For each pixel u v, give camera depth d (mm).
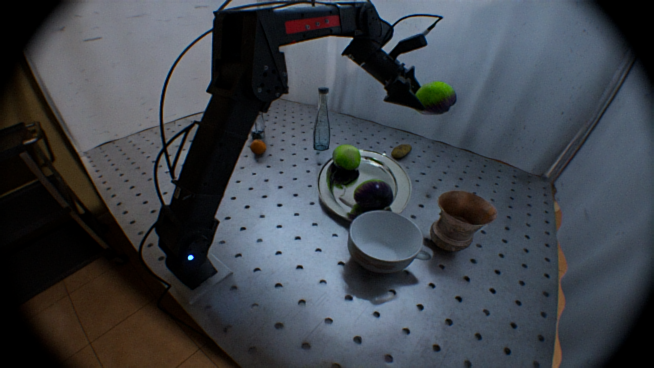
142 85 788
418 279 394
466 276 399
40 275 837
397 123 948
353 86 978
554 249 449
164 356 790
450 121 820
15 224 700
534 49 536
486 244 463
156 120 901
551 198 611
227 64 261
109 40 618
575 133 584
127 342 808
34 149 874
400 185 605
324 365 276
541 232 494
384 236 452
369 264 356
